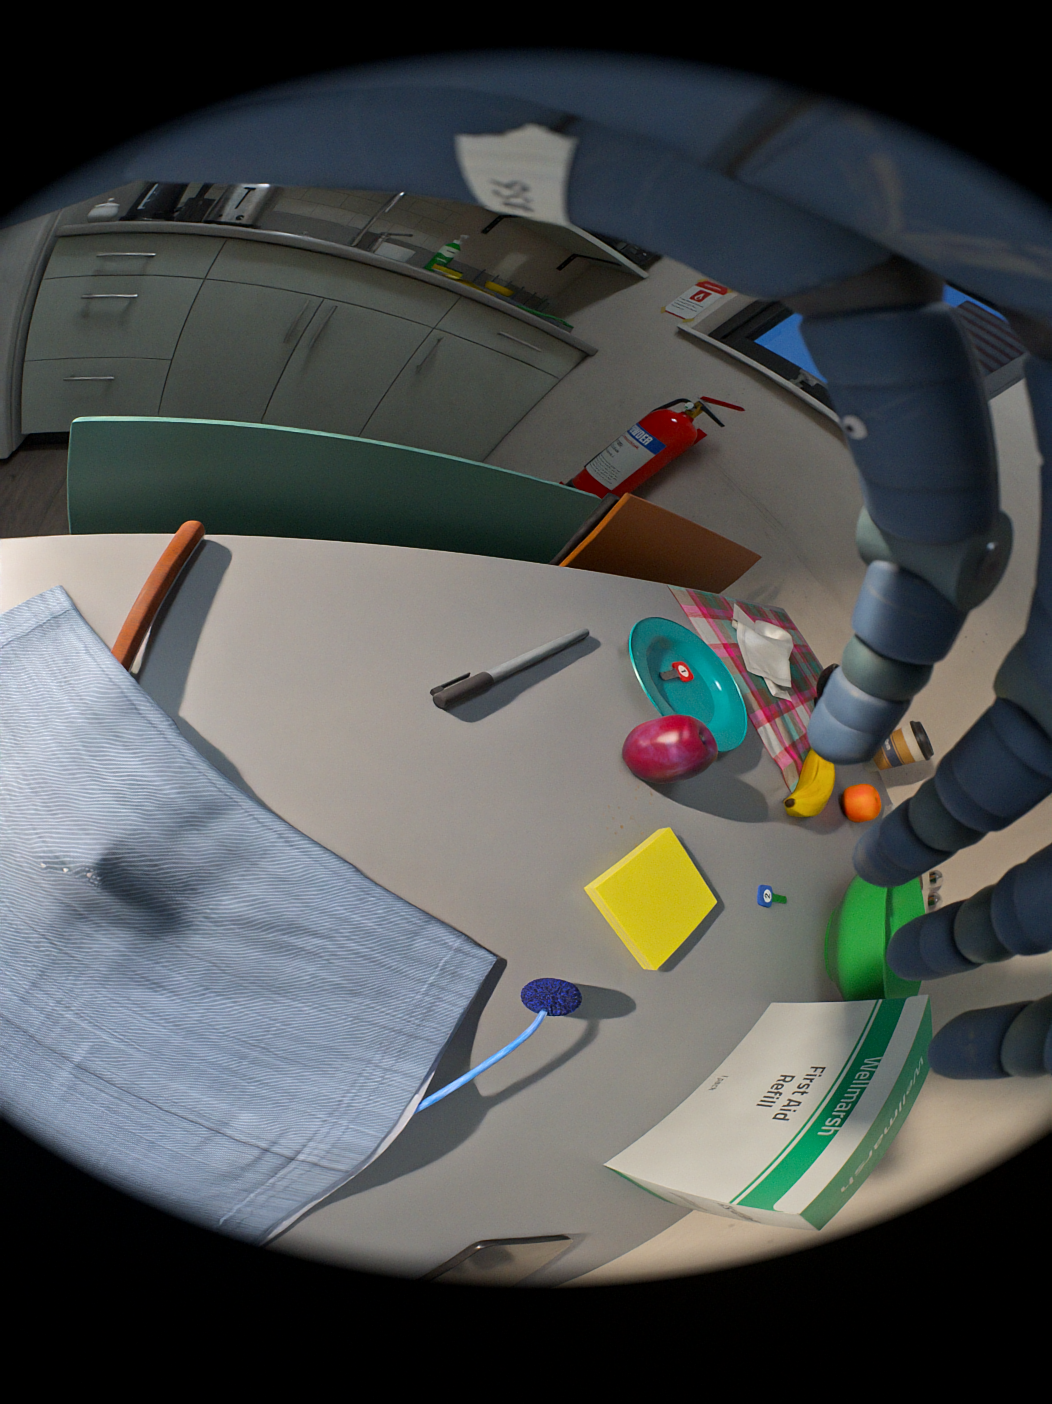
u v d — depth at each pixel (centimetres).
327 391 100.4
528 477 31.8
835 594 78.0
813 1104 7.4
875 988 18.5
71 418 58.6
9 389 31.7
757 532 88.9
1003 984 14.8
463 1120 7.9
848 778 51.8
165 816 10.3
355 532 28.8
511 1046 10.5
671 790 27.7
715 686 37.8
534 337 101.9
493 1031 12.2
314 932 11.7
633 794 25.5
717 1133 7.7
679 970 19.0
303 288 59.2
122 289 29.8
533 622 29.4
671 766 23.3
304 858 13.3
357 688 19.2
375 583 23.4
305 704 17.3
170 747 11.7
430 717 20.7
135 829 9.2
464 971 13.5
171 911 8.7
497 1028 12.4
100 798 8.8
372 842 15.5
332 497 25.0
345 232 61.2
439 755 19.8
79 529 15.6
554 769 23.2
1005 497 46.1
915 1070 7.3
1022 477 41.6
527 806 20.8
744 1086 11.7
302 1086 6.5
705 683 38.0
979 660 56.3
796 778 40.3
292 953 10.7
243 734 14.9
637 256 78.2
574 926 17.9
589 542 49.5
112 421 11.9
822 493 75.8
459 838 17.8
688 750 23.0
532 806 21.0
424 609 24.4
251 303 57.1
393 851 15.8
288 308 64.2
